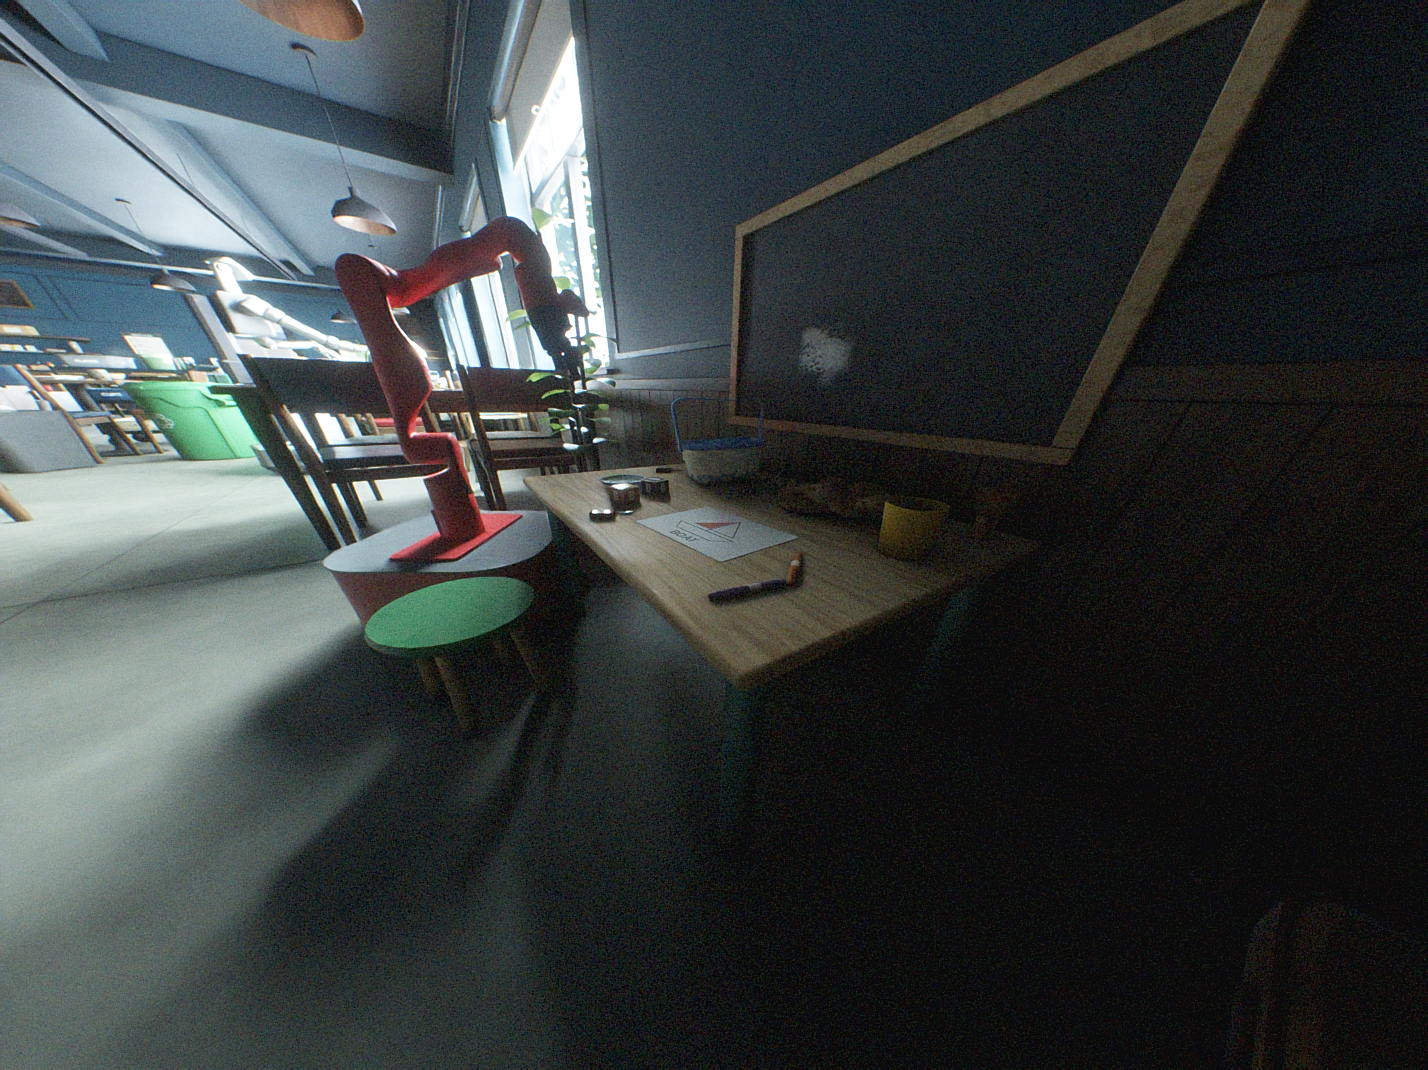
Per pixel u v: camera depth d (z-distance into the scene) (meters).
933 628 0.798
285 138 2.745
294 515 1.904
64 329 6.544
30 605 1.108
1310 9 0.331
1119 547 0.531
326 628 1.033
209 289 7.130
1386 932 0.357
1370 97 0.325
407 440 0.859
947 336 0.619
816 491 0.690
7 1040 0.382
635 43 1.021
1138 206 0.431
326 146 2.827
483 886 0.507
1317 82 0.341
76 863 0.522
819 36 0.656
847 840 0.569
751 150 0.827
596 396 1.745
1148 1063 0.383
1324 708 0.432
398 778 0.644
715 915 0.484
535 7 1.488
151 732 0.718
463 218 3.500
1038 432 0.560
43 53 2.162
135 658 0.907
